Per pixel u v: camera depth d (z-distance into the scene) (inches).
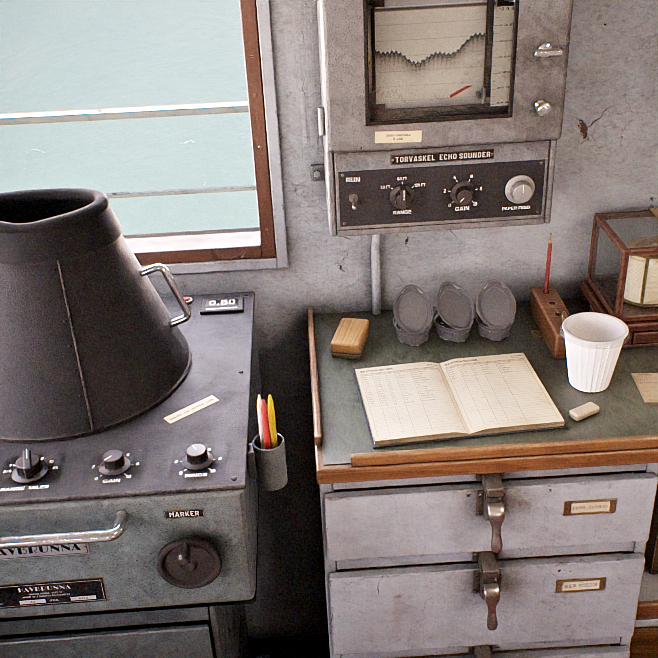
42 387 53.17
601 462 55.51
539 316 67.65
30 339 52.98
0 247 52.48
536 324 68.85
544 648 65.43
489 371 62.48
